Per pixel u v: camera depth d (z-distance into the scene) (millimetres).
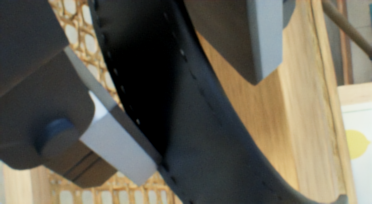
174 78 91
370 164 589
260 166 97
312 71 198
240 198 103
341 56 1429
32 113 58
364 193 586
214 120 92
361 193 587
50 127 62
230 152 95
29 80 54
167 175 103
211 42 114
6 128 57
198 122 94
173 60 90
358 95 610
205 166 99
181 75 90
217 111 91
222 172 99
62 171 86
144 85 94
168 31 88
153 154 96
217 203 105
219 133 93
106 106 73
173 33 88
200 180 101
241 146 94
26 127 59
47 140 61
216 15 96
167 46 89
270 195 103
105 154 82
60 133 62
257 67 101
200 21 108
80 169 90
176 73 91
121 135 81
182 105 93
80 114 66
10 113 55
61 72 57
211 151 96
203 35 115
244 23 86
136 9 90
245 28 87
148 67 92
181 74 90
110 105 73
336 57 1374
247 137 94
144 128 99
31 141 62
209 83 89
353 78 1472
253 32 88
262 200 104
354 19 1508
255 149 95
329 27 1347
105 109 73
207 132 94
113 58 96
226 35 100
